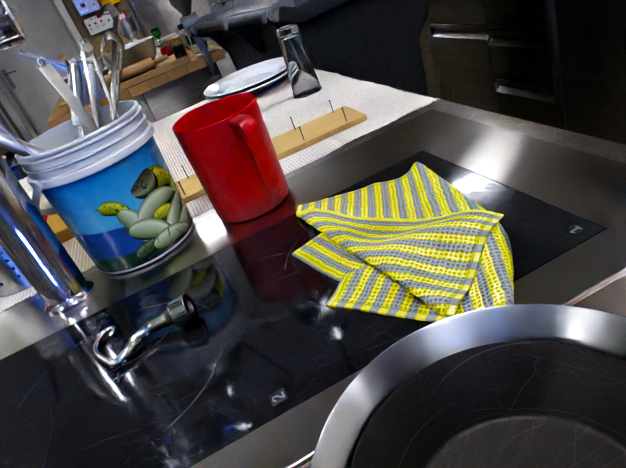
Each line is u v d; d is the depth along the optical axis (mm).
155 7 5647
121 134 739
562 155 683
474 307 491
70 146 704
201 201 969
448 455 348
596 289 475
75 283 781
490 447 343
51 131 843
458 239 558
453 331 365
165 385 555
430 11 2656
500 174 695
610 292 431
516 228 583
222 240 805
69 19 5469
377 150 902
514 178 675
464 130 852
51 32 5685
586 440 326
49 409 587
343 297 577
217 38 2376
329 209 767
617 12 1701
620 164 622
